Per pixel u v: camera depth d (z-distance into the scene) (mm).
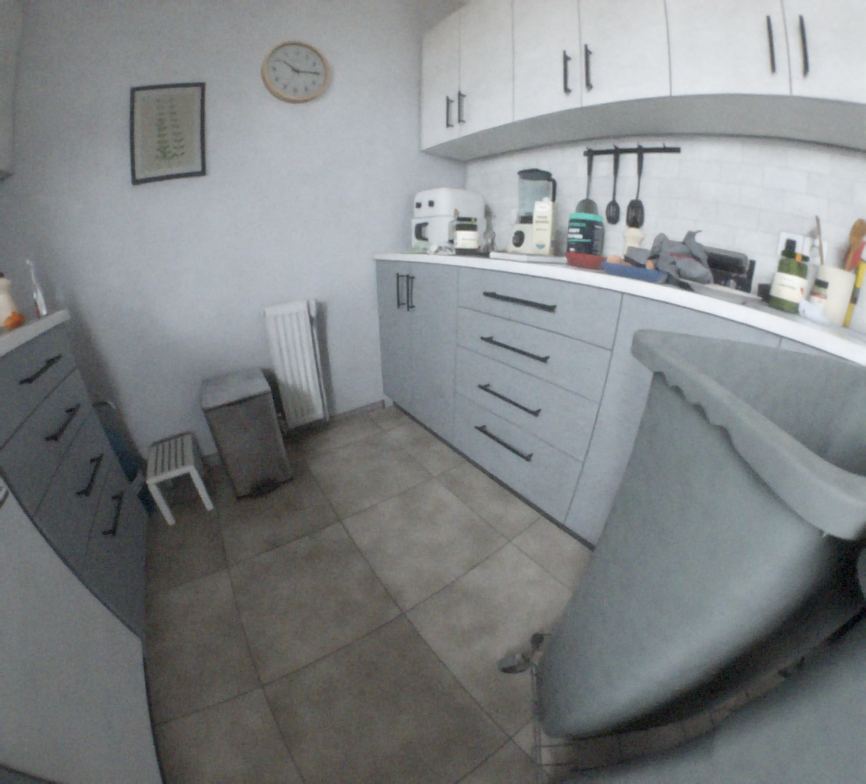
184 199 939
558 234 1342
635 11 493
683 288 607
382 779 411
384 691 608
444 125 1262
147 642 584
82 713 205
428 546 1050
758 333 449
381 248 1560
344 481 1343
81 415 629
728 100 473
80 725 184
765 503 131
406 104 1303
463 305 1134
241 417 1098
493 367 1096
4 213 478
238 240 1140
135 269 915
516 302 939
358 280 1552
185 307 1098
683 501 211
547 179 1088
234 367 1320
